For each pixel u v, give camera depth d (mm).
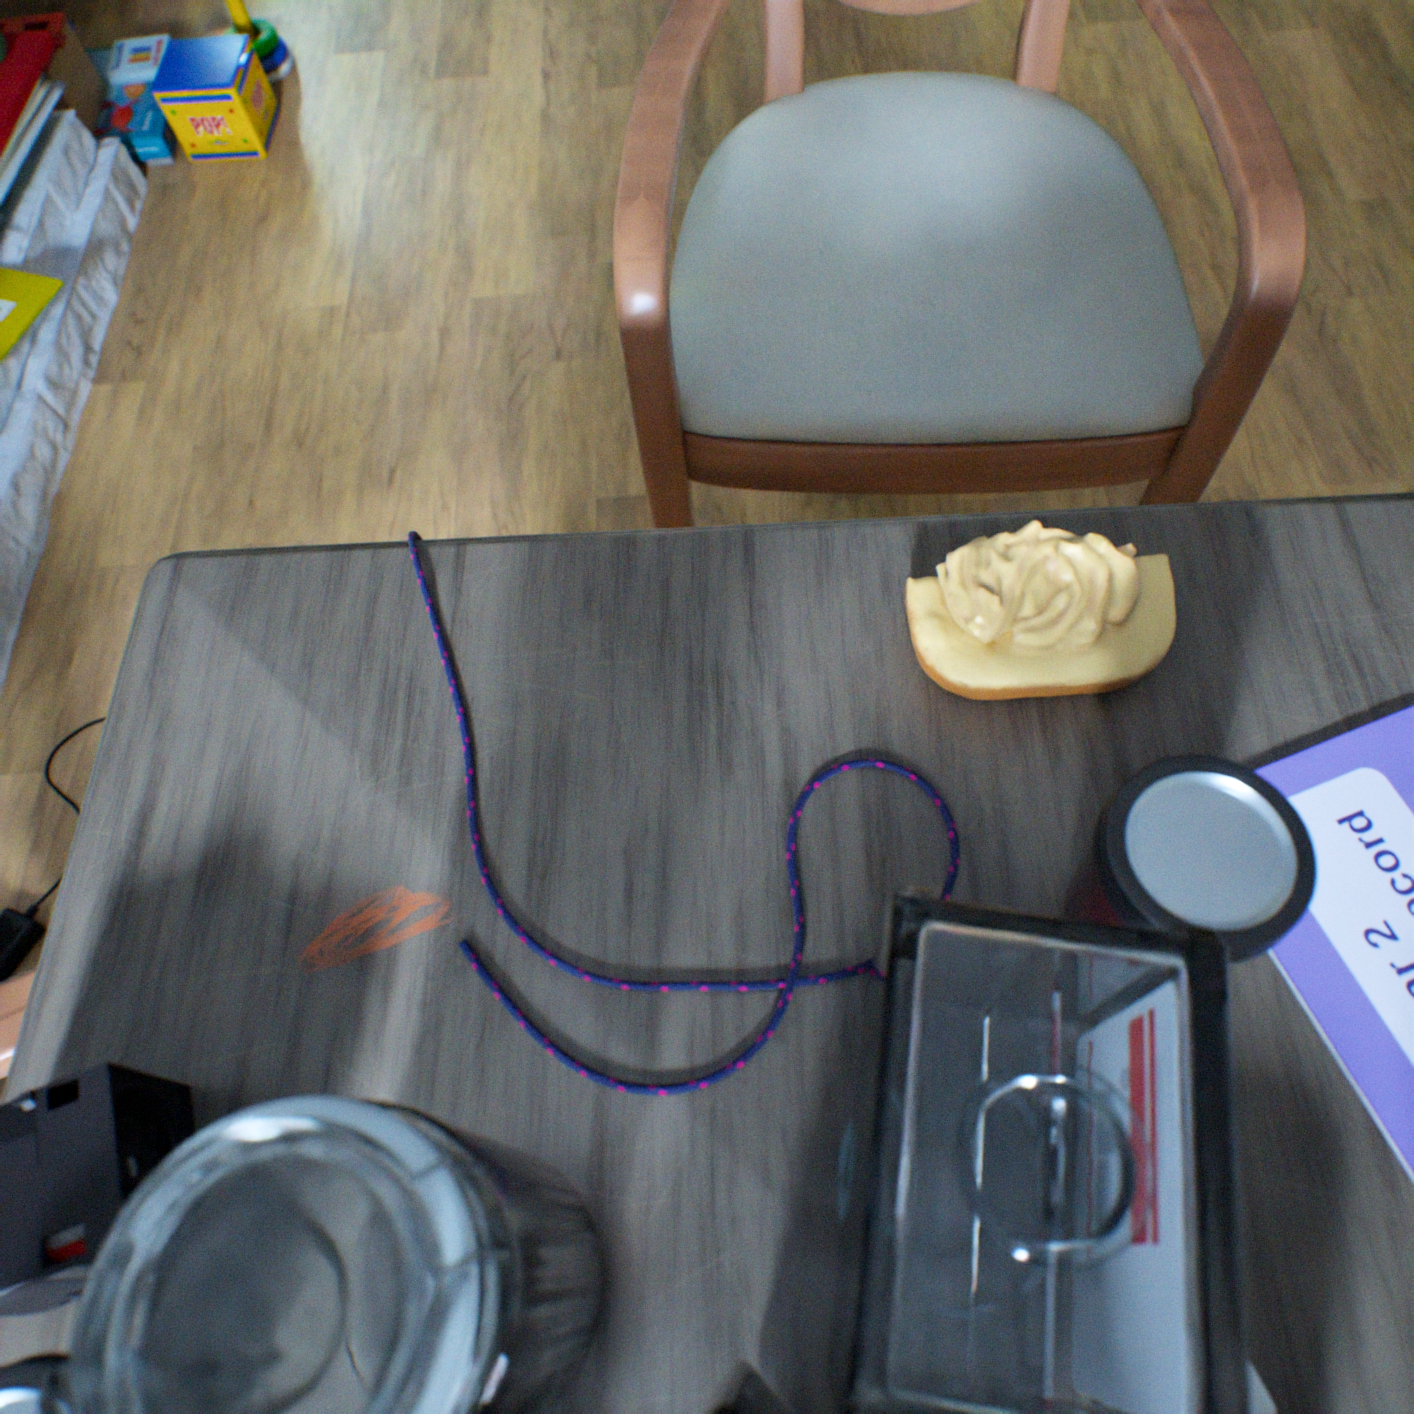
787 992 451
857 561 558
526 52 2024
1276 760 495
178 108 1831
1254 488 1473
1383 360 1566
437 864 493
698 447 1003
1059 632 491
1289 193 832
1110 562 492
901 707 518
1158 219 1052
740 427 972
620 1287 410
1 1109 395
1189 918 369
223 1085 453
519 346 1671
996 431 954
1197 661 521
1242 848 379
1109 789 493
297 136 1943
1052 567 494
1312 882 369
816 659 533
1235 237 1699
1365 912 456
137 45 1974
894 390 959
